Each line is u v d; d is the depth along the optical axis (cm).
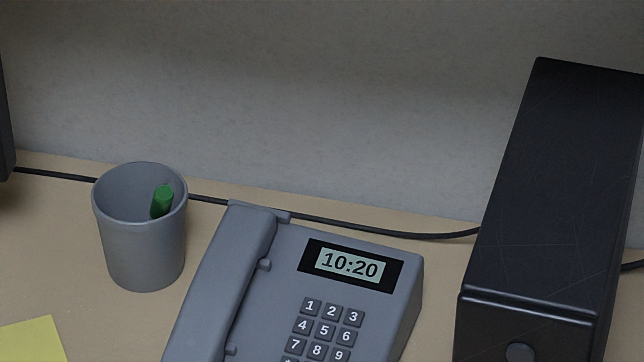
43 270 151.0
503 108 148.4
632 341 144.5
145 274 146.9
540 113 122.8
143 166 148.6
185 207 144.9
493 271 109.5
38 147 165.8
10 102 162.6
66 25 154.4
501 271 109.5
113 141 162.7
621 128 121.4
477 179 154.6
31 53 157.8
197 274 138.6
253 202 158.6
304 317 139.2
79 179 160.5
